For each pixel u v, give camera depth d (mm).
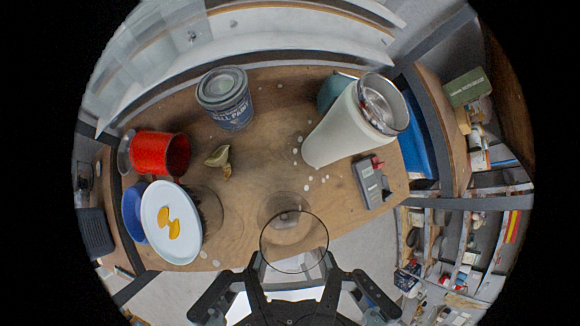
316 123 292
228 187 233
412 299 1155
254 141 255
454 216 794
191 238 115
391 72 302
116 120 112
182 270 173
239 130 250
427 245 820
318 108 278
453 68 260
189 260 105
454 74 302
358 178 283
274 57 261
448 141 208
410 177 592
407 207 1213
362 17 158
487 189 298
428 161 313
